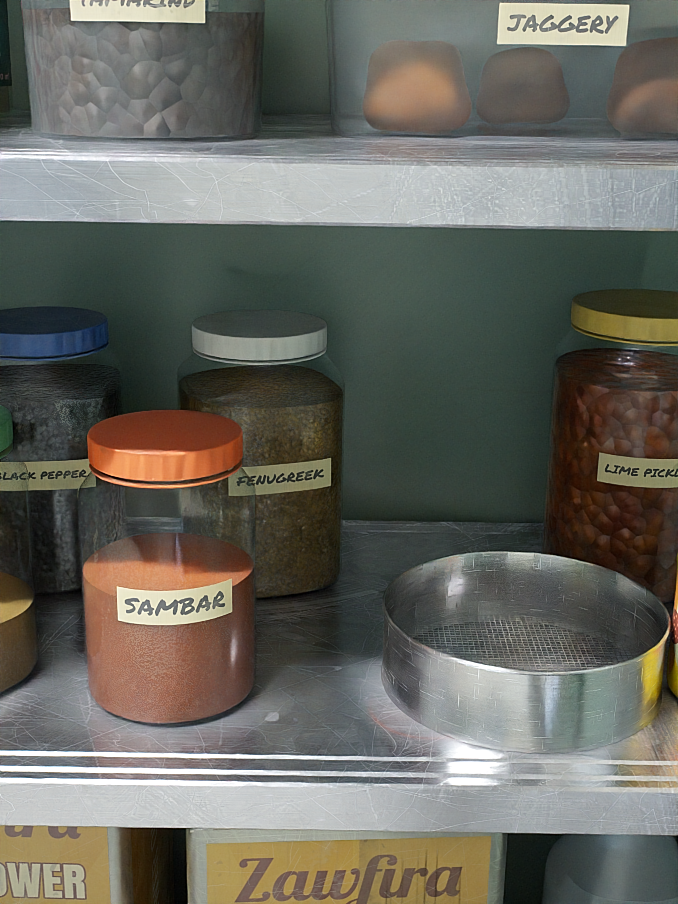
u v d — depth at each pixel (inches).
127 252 46.01
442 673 32.74
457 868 36.18
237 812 31.17
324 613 40.15
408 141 31.53
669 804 31.07
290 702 34.70
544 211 26.63
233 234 45.80
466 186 26.47
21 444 39.21
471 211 26.63
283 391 40.71
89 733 32.98
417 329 46.87
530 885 54.38
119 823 31.27
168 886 48.00
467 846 35.98
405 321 46.78
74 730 33.11
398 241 45.87
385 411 47.85
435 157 27.19
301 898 36.14
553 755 32.32
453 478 48.67
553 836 53.62
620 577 37.62
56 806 31.12
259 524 39.98
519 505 49.01
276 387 41.07
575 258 46.05
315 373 42.82
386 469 48.56
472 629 39.22
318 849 35.67
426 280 46.31
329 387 41.18
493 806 31.10
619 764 31.97
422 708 33.55
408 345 47.06
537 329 46.86
